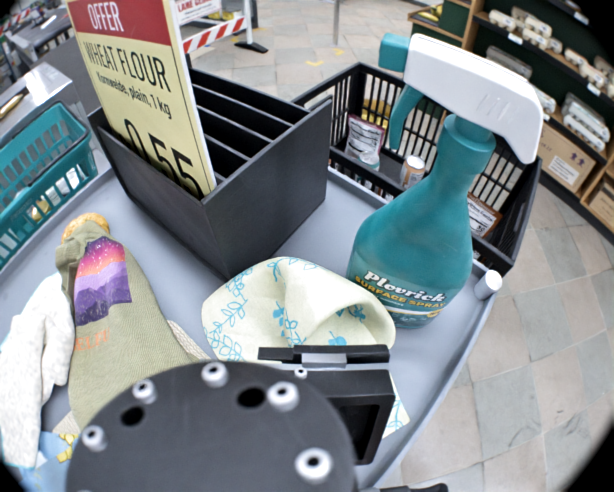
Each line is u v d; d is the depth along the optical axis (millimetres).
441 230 201
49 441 239
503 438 904
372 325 304
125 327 291
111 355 282
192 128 206
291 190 329
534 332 1133
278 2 3407
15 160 654
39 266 372
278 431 53
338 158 637
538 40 1066
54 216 394
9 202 694
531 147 133
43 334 289
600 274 1259
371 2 3487
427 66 128
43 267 371
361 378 151
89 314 310
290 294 269
